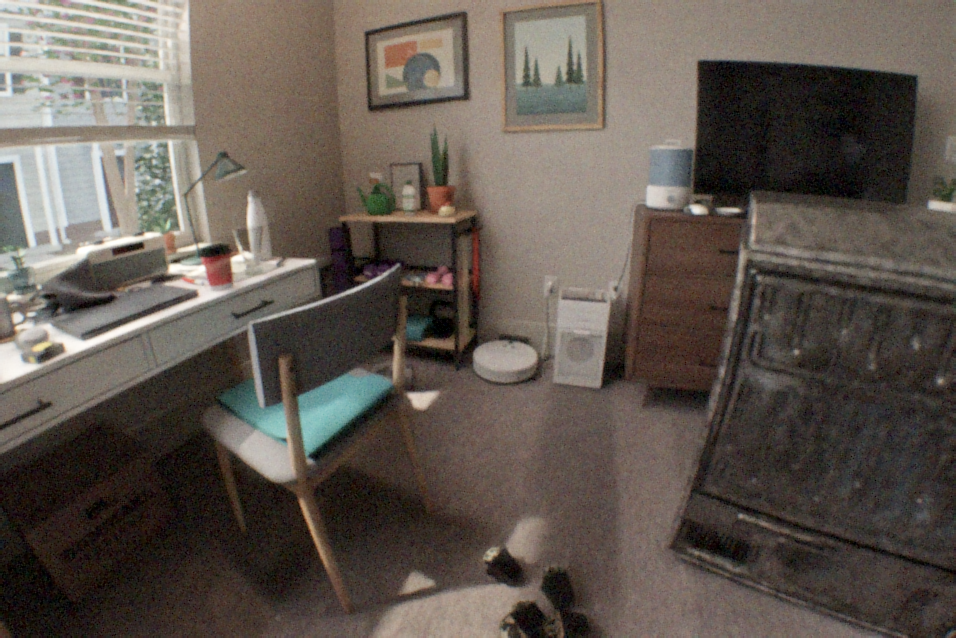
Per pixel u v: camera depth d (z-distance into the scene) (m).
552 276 2.011
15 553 0.770
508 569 0.875
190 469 1.267
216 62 1.431
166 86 1.242
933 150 1.128
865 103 1.107
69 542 0.707
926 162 1.155
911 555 0.480
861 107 1.119
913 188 1.209
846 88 1.126
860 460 0.554
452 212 1.825
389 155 2.190
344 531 1.054
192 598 0.792
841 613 0.583
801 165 1.281
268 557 0.947
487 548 0.992
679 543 0.864
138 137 1.177
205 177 1.468
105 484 0.826
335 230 2.097
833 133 1.194
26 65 0.840
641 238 1.425
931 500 0.457
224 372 1.625
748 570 0.742
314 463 0.756
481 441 1.453
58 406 0.582
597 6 1.557
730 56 1.417
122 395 1.183
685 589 0.793
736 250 1.246
